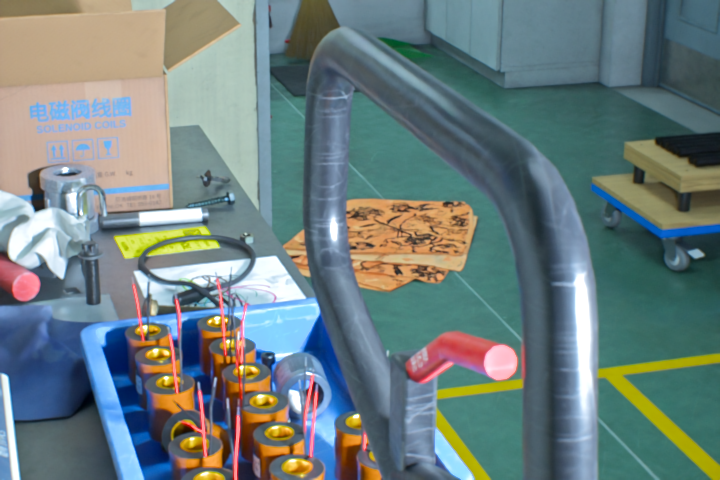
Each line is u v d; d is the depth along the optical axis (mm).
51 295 1472
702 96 5104
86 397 1243
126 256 1578
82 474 1114
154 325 1218
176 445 1012
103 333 1234
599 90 5382
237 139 3167
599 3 5398
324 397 1169
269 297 1459
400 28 6169
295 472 992
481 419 2809
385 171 4409
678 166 3577
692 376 2988
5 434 1078
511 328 3241
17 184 1675
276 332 1281
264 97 3141
